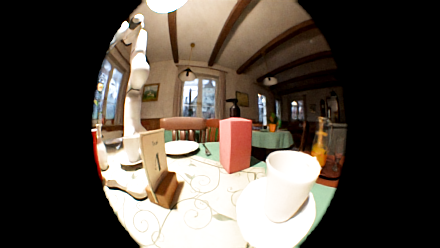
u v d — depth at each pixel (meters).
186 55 1.676
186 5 0.374
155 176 0.081
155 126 1.605
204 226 0.058
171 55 1.497
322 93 1.106
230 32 1.081
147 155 0.072
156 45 0.941
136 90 0.228
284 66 1.569
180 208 0.078
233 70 2.483
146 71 0.202
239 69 2.350
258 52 1.453
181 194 0.109
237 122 0.191
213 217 0.074
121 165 0.076
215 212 0.083
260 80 2.745
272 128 0.981
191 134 0.581
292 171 0.074
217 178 0.173
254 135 1.126
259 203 0.082
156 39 0.784
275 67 1.868
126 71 0.687
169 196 0.082
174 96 1.729
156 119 1.615
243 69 2.237
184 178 0.159
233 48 1.547
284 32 0.585
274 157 0.093
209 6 0.495
